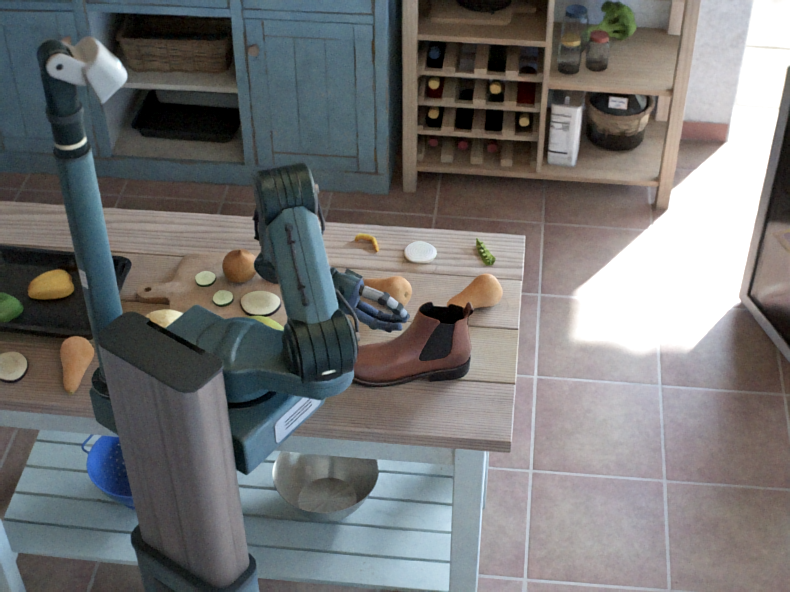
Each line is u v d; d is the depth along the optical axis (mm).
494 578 3210
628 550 3272
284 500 3101
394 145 4465
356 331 1986
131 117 4592
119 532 3037
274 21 3984
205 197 4384
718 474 3460
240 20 3993
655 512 3364
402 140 4634
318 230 1974
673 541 3292
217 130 4523
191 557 2092
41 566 3229
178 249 2826
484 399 2487
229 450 1937
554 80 4083
